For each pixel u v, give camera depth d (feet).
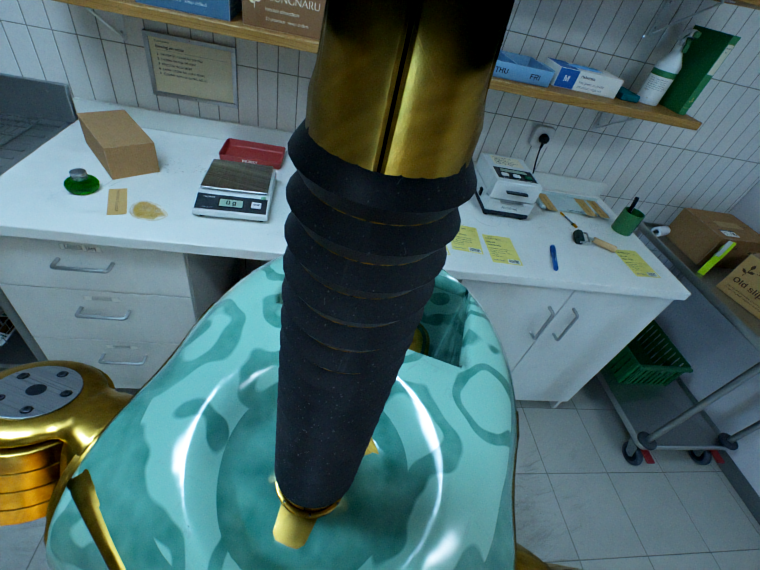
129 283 3.511
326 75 0.215
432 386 0.817
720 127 5.129
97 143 3.513
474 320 1.011
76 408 0.771
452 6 0.175
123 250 3.251
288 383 0.417
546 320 4.403
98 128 3.638
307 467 0.526
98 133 3.571
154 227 3.244
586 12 4.082
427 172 0.235
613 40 4.291
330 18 0.198
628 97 4.152
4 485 0.711
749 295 4.521
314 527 0.659
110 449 0.670
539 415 5.974
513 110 4.747
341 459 0.510
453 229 0.294
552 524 4.808
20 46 3.890
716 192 5.875
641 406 5.887
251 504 0.658
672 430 5.665
